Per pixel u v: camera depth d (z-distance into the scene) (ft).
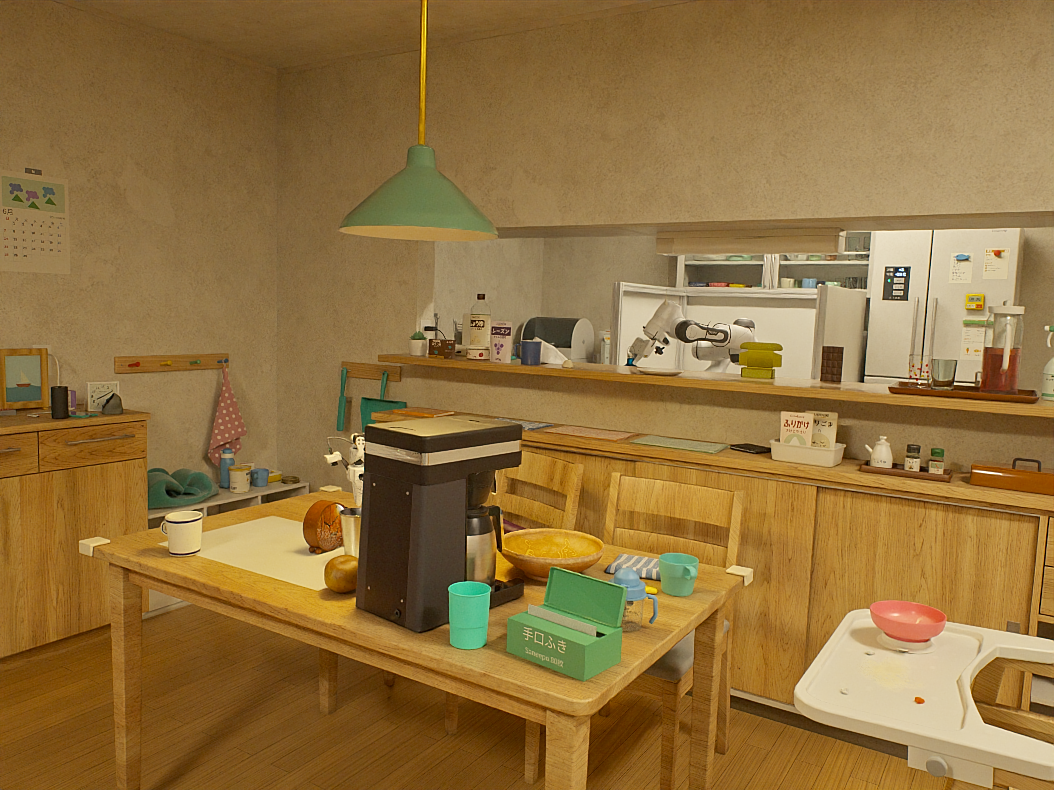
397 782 7.382
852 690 4.265
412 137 11.809
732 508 7.833
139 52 11.221
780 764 7.901
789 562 8.458
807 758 8.026
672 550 8.188
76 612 9.745
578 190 10.446
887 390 8.314
